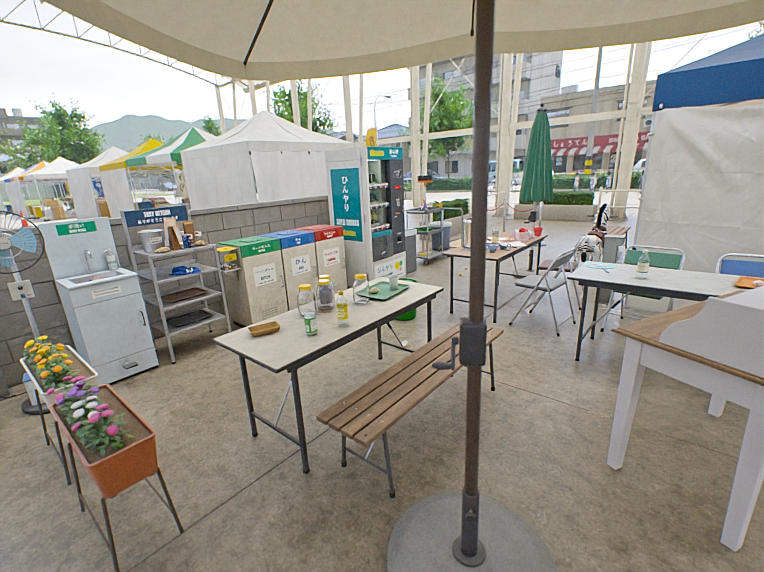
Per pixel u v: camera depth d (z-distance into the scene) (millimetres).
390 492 1880
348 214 4876
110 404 1781
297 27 2220
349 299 2671
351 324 2230
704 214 3490
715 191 3400
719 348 1447
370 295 2720
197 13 1860
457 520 1653
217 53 2301
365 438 1694
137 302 3127
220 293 3622
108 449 1484
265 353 1922
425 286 2873
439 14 2107
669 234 3693
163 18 1794
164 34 1899
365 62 2436
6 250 2584
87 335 2899
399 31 2223
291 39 2323
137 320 3148
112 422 1582
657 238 3772
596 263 3247
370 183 4915
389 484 1872
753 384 1408
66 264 3043
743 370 1391
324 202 5400
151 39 1820
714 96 3265
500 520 1642
